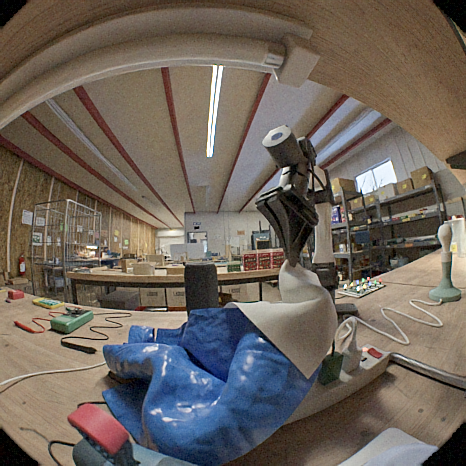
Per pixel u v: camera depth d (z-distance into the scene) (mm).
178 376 124
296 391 94
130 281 1382
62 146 2074
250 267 1616
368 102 179
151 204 6646
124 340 308
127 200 6086
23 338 151
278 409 80
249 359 116
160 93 1755
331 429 80
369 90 154
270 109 2228
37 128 1327
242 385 94
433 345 115
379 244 2607
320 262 436
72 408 76
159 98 1841
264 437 61
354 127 2382
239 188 5836
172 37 79
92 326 334
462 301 149
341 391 121
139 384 172
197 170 4276
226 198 6939
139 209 7606
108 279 1345
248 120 2500
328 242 444
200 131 2725
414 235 1979
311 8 64
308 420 105
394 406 66
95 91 1371
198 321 220
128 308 1725
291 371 108
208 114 2313
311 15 72
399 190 1990
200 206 7960
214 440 55
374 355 150
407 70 86
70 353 193
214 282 345
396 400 73
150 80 1502
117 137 2465
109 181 4181
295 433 91
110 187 4319
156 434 59
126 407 115
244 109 2239
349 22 65
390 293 428
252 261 1627
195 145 3150
